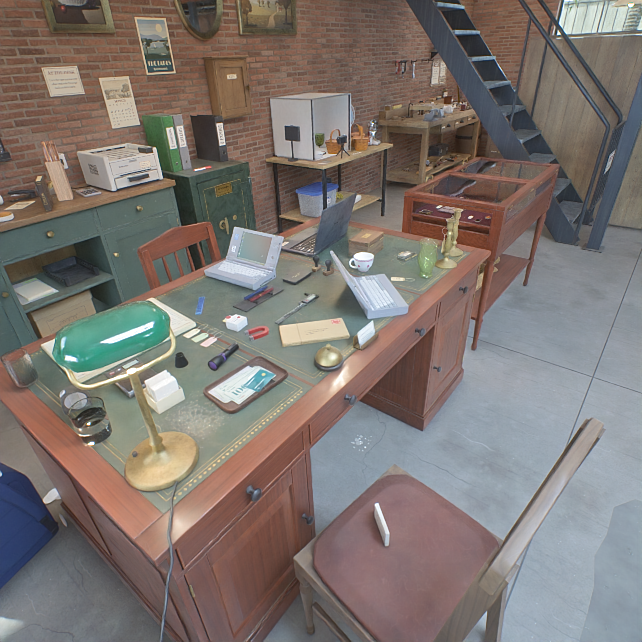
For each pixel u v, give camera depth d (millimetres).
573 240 3906
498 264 3129
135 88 2953
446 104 6076
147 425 926
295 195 4584
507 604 1411
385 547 1118
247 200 3387
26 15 2376
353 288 1426
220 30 3318
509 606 1405
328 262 1785
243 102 3576
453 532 1148
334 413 1275
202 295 1705
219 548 1014
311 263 1929
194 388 1220
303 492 1274
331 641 1341
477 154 7303
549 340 2668
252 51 3606
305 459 1223
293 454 1156
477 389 2309
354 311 1553
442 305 1754
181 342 1424
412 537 1138
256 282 1717
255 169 4027
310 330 1431
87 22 2604
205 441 1048
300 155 3931
